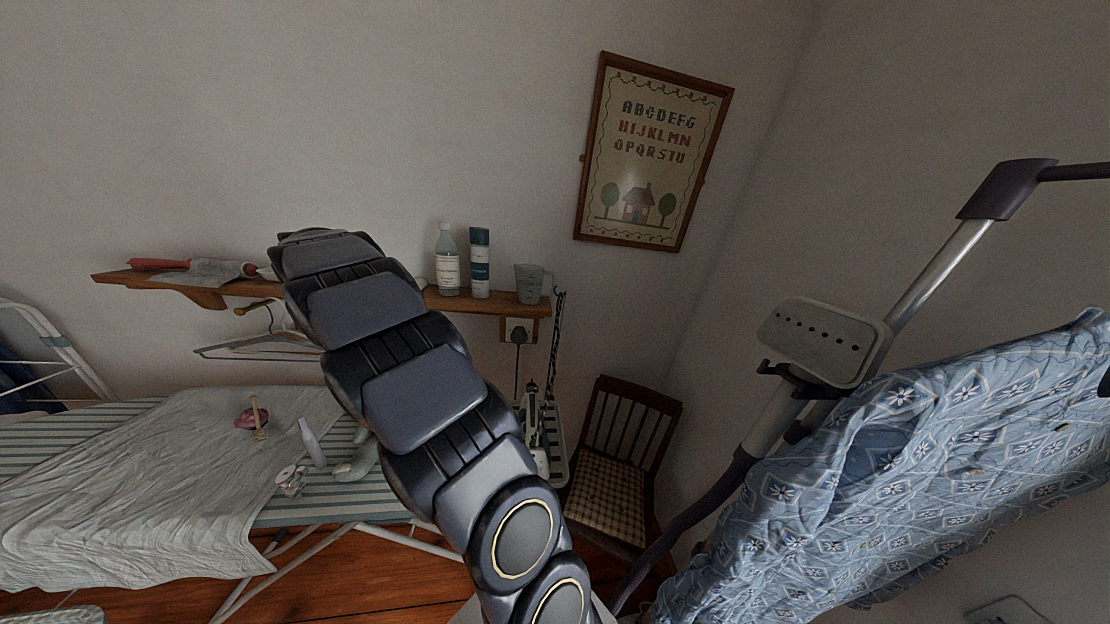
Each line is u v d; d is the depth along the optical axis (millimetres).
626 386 1014
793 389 332
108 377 834
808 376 316
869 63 532
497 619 124
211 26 522
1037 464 243
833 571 333
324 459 548
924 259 442
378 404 113
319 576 972
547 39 598
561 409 1190
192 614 850
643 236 846
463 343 145
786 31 650
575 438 1304
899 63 488
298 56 558
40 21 491
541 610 130
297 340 795
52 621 452
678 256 904
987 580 365
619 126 692
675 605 361
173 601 869
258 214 682
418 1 544
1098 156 311
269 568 497
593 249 850
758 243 759
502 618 124
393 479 108
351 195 690
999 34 384
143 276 587
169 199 643
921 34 462
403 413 116
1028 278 349
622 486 965
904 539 333
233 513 450
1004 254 368
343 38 554
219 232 689
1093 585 299
